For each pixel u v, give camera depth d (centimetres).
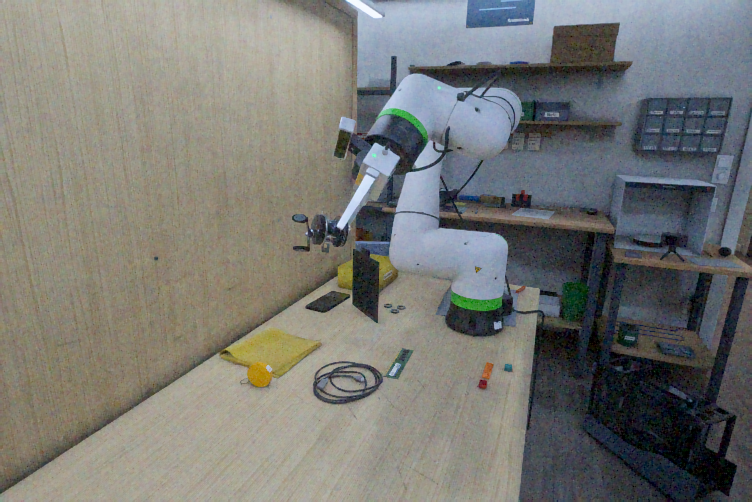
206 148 91.3
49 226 64.1
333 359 99.3
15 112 58.4
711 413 171.3
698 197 248.5
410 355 101.6
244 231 106.2
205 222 93.6
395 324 118.0
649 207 270.3
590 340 300.5
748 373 264.8
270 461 68.6
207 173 92.4
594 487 176.0
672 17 247.7
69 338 69.0
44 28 60.4
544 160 289.9
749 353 289.5
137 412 79.3
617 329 273.2
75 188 67.0
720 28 241.3
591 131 275.5
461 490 64.0
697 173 261.3
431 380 92.0
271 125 111.1
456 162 311.1
